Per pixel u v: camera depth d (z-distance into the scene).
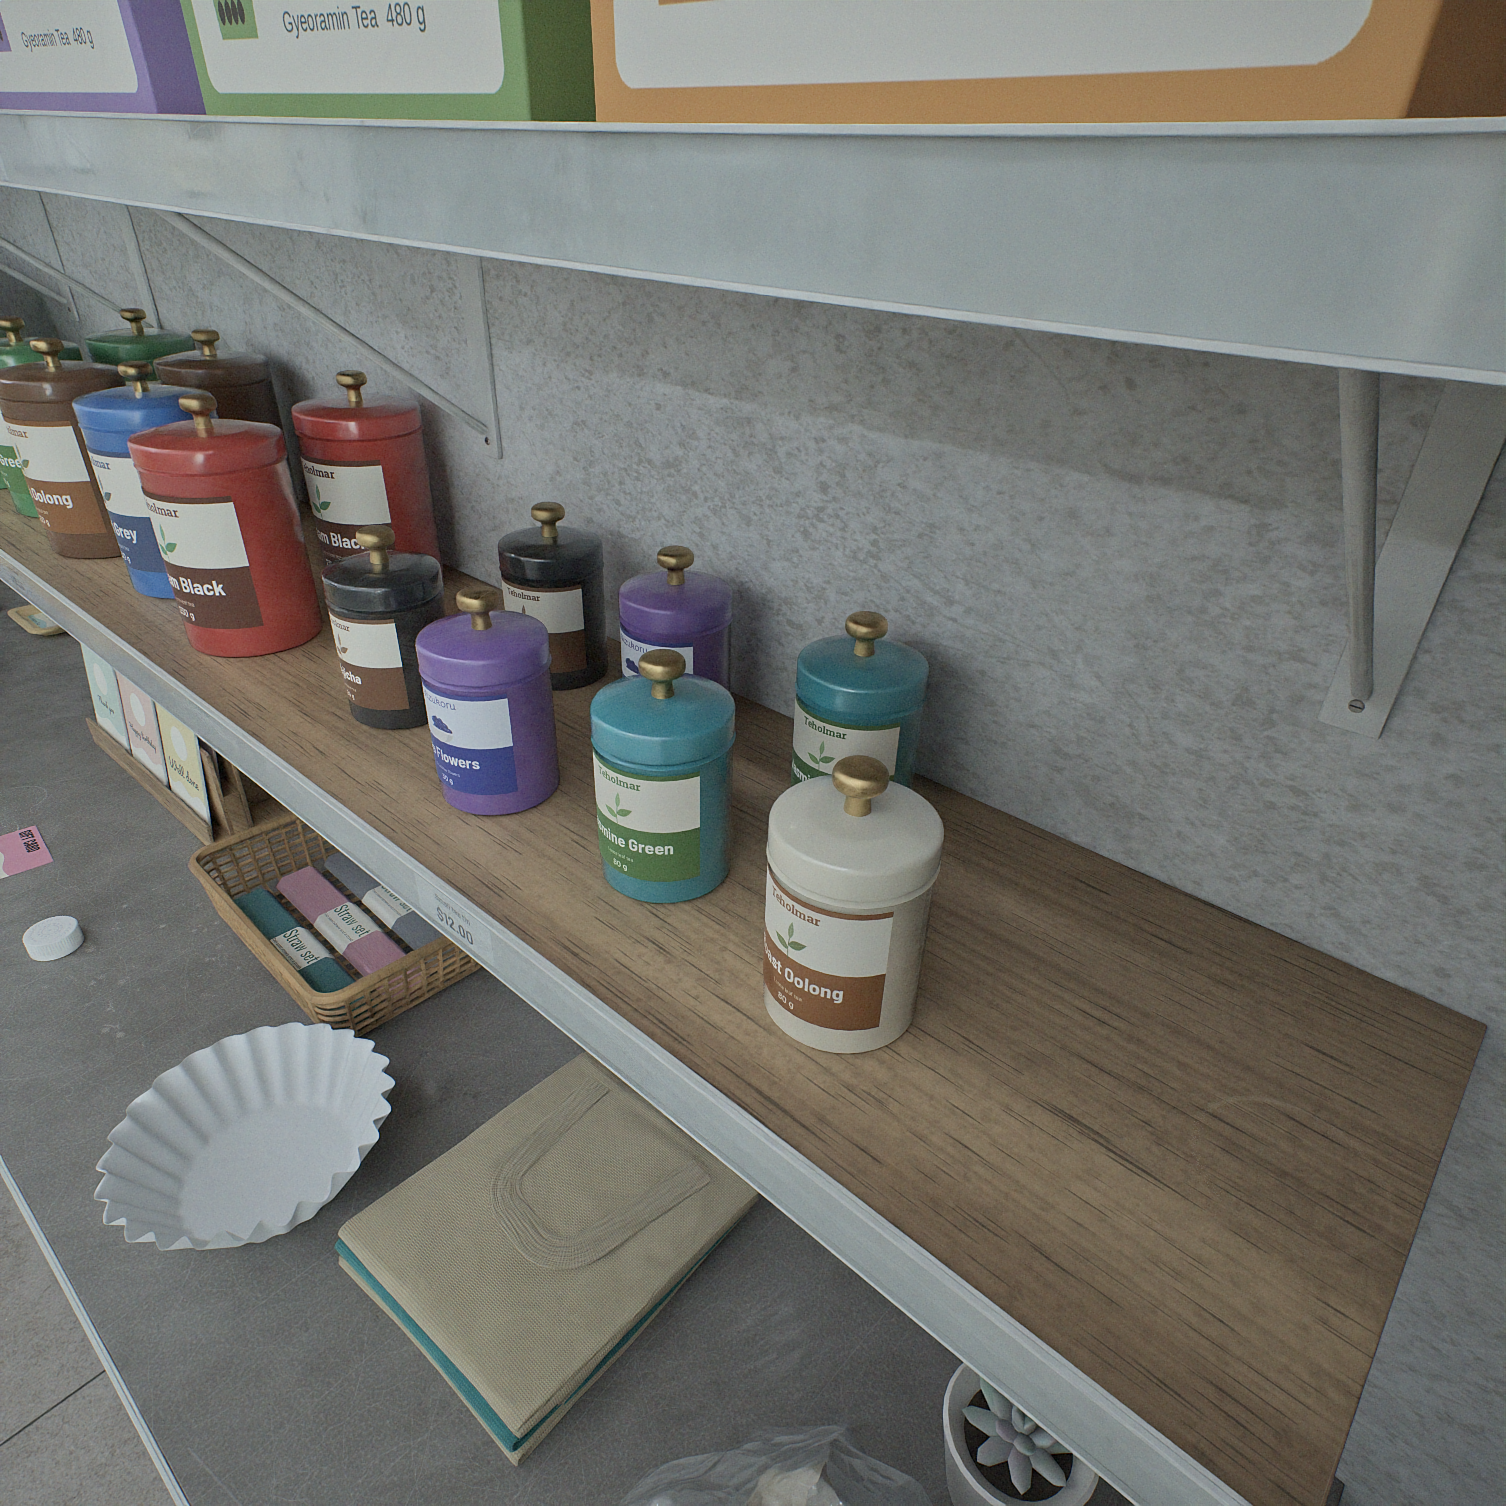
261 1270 0.675
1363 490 0.253
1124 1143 0.376
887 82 0.234
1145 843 0.515
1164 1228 0.346
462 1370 0.595
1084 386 0.449
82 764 1.213
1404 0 0.169
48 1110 0.782
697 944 0.464
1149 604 0.466
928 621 0.555
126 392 0.751
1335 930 0.466
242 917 0.874
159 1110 0.735
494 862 0.513
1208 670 0.459
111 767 1.209
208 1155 0.749
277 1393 0.610
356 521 0.761
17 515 0.960
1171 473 0.438
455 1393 0.612
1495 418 0.354
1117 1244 0.341
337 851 1.058
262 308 0.937
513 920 0.475
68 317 1.287
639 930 0.471
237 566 0.677
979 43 0.217
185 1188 0.726
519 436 0.745
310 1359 0.627
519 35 0.323
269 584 0.695
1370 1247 0.343
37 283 1.227
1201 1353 0.311
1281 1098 0.396
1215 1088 0.400
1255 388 0.404
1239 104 0.189
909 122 0.234
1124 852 0.526
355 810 0.551
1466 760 0.404
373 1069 0.767
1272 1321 0.320
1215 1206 0.354
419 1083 0.811
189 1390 0.611
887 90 0.235
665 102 0.280
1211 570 0.442
